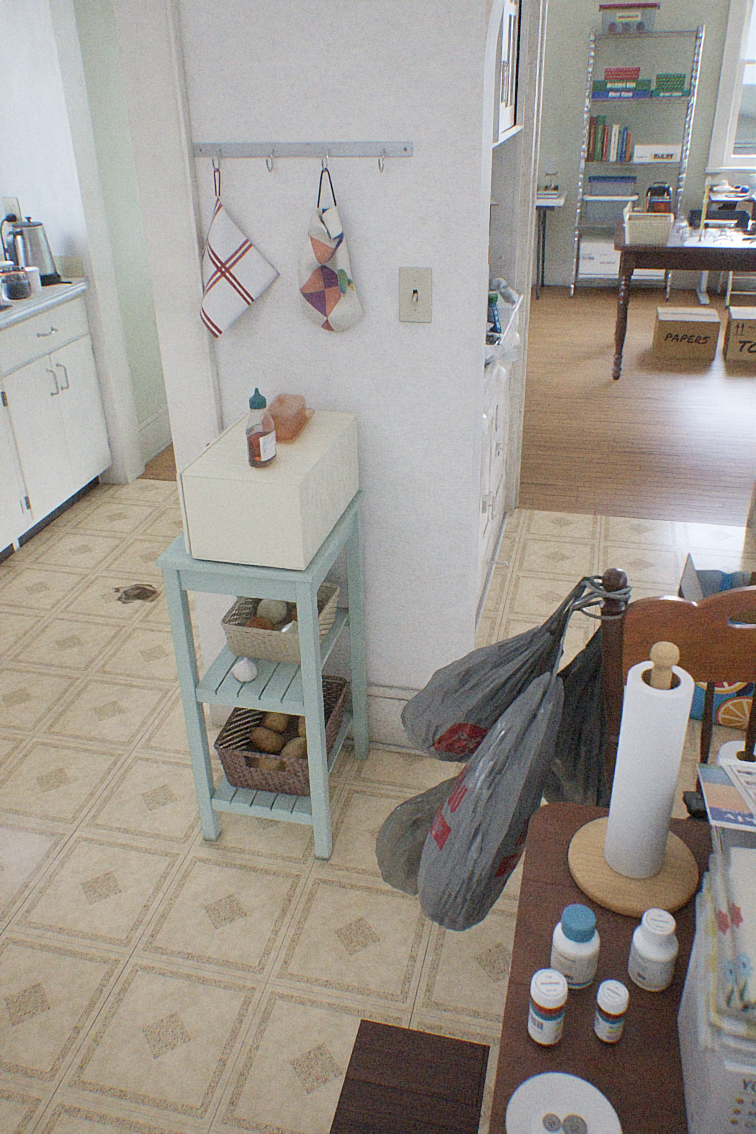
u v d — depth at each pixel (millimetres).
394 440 2095
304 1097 1671
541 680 1377
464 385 1995
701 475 4107
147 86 1835
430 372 1999
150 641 3015
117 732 2605
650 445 4437
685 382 5282
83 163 3563
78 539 3684
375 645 2383
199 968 1916
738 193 6768
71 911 2053
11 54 3376
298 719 2408
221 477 1733
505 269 3302
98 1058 1746
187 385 2131
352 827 2260
